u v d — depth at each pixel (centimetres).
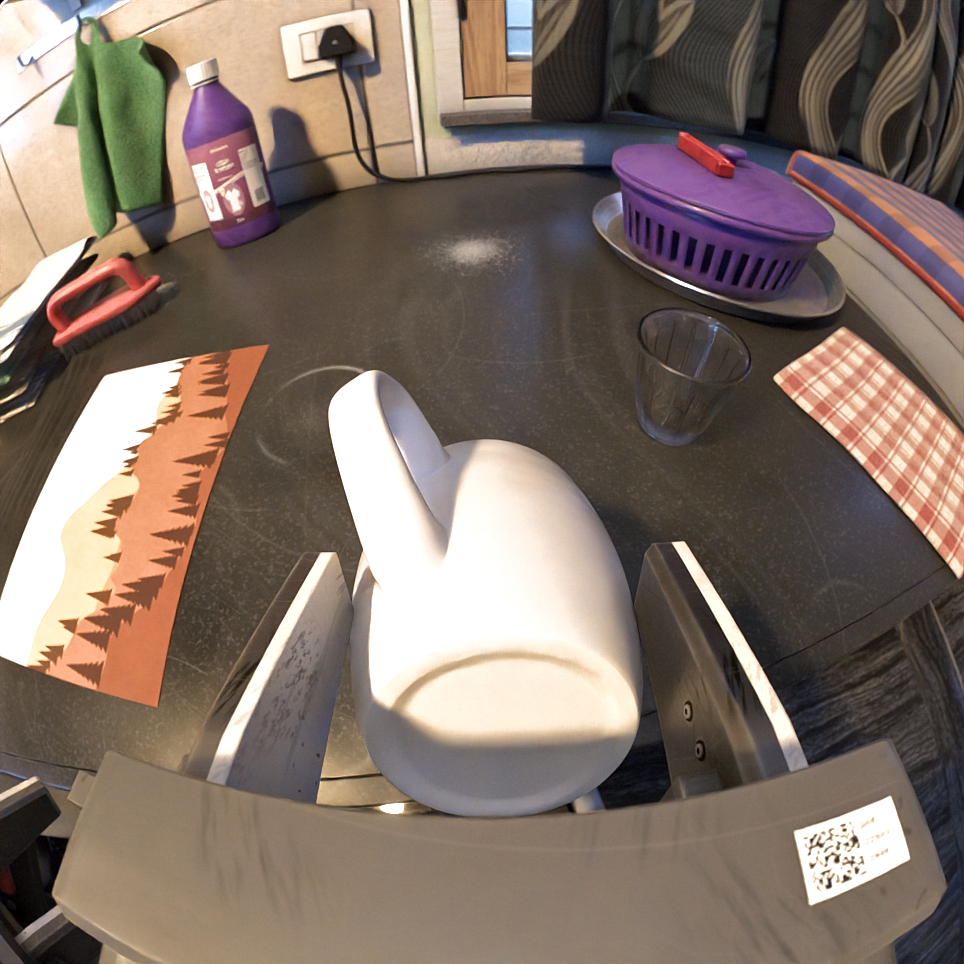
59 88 27.7
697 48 39.1
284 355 35.6
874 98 42.8
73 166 39.2
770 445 28.3
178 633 22.1
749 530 24.7
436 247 45.1
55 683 19.4
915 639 90.1
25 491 28.7
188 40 32.5
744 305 34.2
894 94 38.1
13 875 28.2
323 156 54.2
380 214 52.0
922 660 86.0
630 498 26.4
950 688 78.7
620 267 41.8
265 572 24.3
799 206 30.6
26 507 27.6
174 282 47.2
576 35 35.5
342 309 38.9
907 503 24.3
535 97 44.2
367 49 41.9
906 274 37.0
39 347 38.1
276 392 32.9
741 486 26.5
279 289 42.3
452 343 35.1
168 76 35.7
